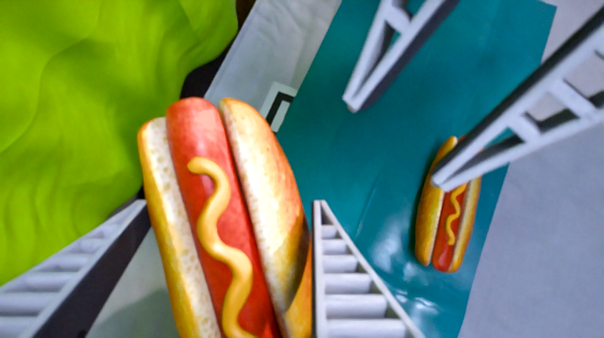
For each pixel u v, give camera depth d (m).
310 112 0.480
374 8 0.516
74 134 0.334
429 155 0.456
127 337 0.420
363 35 0.505
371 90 0.081
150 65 0.406
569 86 0.066
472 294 0.418
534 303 0.413
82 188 0.381
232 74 0.499
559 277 0.419
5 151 0.283
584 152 0.454
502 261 0.426
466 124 0.467
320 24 0.513
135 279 0.436
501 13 0.506
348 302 0.093
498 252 0.428
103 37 0.318
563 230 0.432
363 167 0.459
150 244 0.446
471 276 0.422
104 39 0.319
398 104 0.478
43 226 0.353
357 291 0.102
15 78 0.269
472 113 0.471
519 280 0.420
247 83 0.495
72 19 0.285
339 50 0.501
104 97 0.371
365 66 0.079
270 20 0.518
